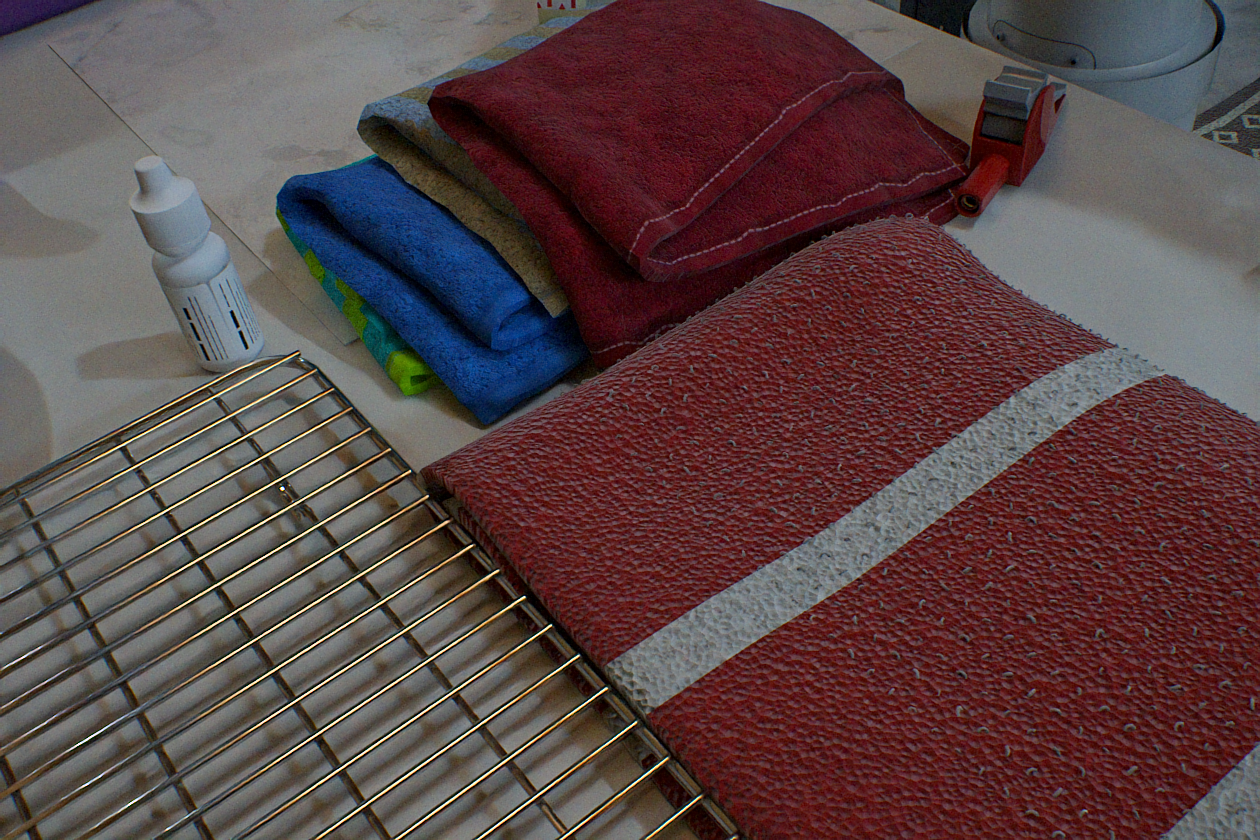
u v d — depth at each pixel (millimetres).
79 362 450
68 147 566
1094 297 415
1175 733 276
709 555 325
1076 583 307
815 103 435
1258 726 276
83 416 427
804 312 385
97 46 638
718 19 452
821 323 383
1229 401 374
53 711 338
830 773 275
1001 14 663
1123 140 479
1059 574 311
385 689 310
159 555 376
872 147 448
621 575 322
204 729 329
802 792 272
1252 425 346
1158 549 312
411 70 582
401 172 443
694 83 427
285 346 443
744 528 332
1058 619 301
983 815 265
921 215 451
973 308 385
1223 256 423
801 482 343
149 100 589
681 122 417
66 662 350
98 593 368
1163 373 365
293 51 610
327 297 460
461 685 308
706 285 414
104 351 453
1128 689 284
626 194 390
